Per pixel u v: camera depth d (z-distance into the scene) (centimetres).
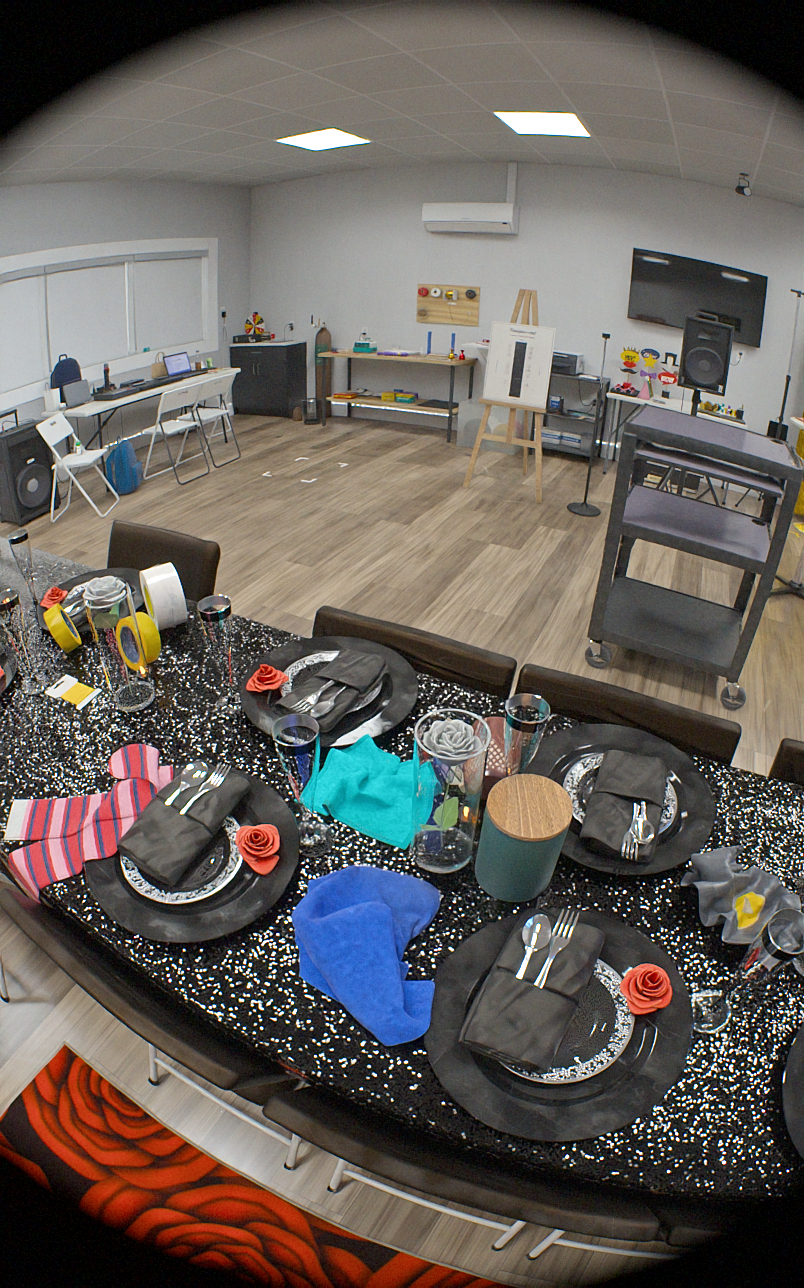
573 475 479.3
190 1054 50.0
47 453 373.8
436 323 536.0
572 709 110.7
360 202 488.0
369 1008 59.5
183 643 123.2
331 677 108.7
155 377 484.2
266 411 635.6
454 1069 53.5
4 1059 92.2
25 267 329.5
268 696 108.5
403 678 113.7
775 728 218.1
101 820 78.8
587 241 431.9
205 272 523.2
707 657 225.5
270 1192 80.4
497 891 74.9
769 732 216.1
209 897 72.4
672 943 68.7
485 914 73.8
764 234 355.3
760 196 335.2
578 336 487.2
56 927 64.4
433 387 575.2
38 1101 85.1
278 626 267.1
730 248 378.3
